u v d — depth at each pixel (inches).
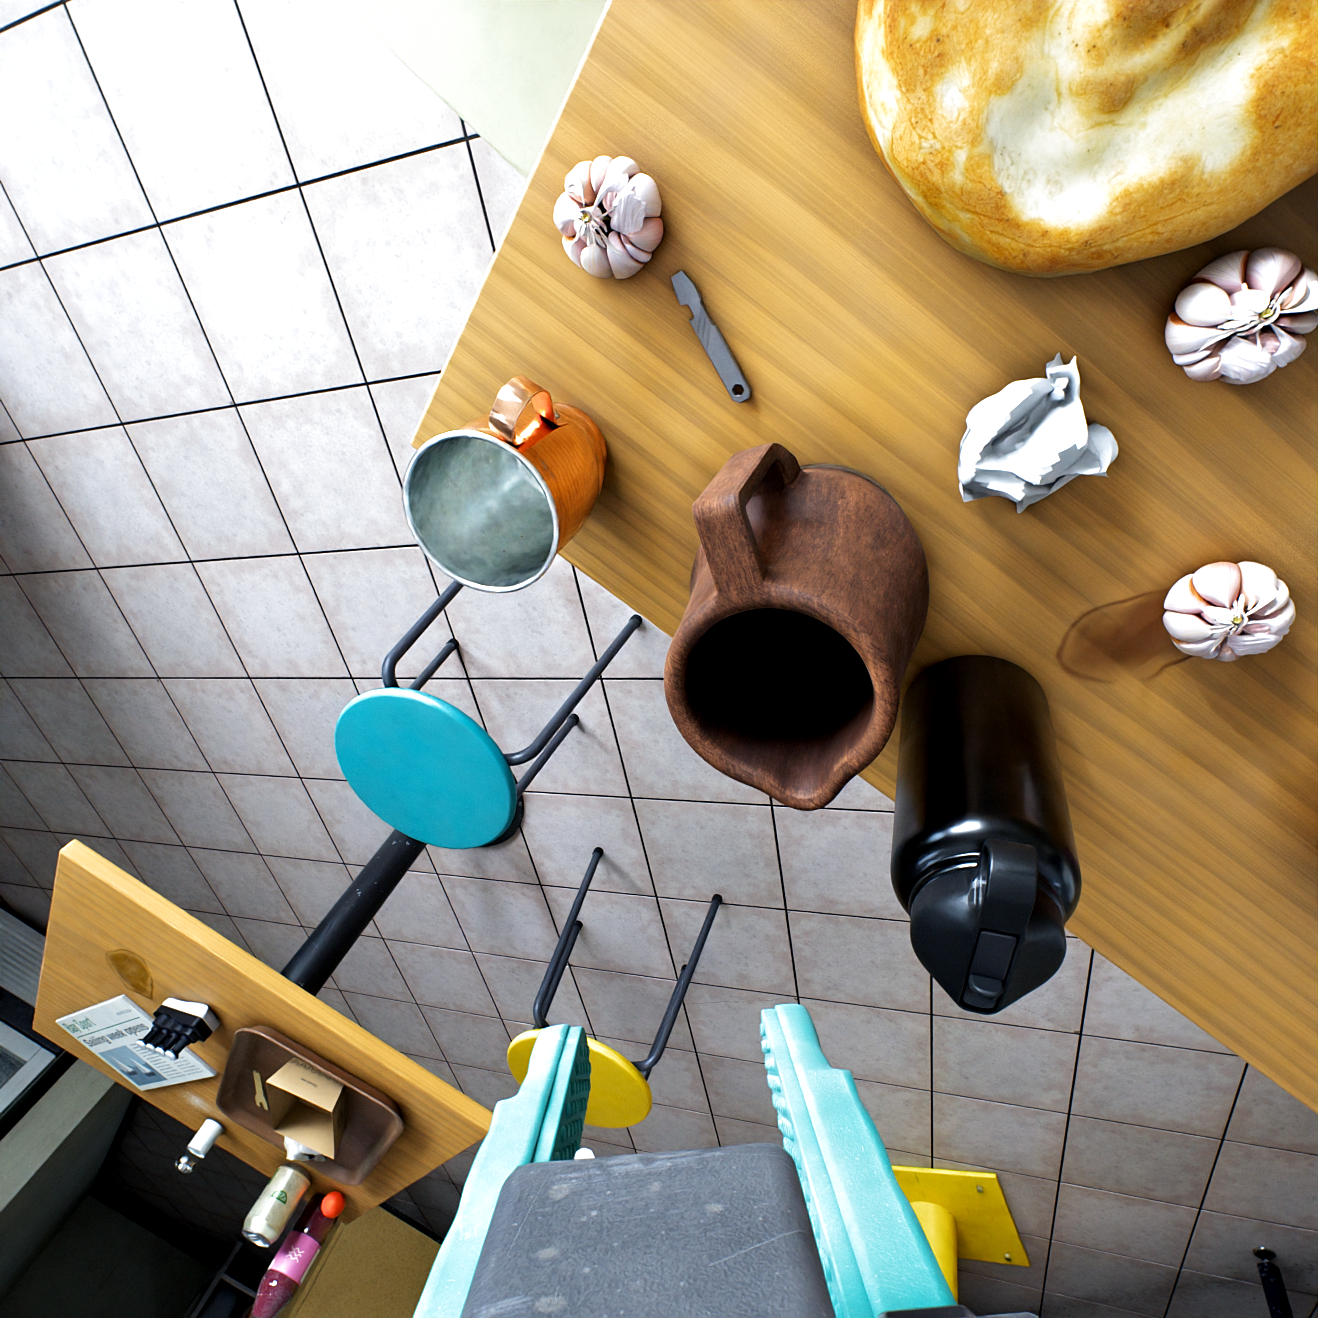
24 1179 98.01
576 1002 86.66
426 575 61.17
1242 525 16.71
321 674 70.67
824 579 13.68
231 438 59.70
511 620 61.07
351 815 80.56
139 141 49.45
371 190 46.88
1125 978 62.11
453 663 65.23
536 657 62.28
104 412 62.02
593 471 18.05
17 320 59.72
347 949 58.54
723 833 66.47
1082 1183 77.64
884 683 13.39
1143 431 16.33
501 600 60.33
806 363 17.56
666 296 17.67
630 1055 89.24
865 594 13.97
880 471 18.34
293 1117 48.09
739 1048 82.32
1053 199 13.58
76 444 64.70
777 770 15.41
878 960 69.18
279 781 81.16
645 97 15.77
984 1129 77.61
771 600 13.36
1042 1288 90.24
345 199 47.62
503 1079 101.29
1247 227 14.14
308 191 48.01
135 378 59.36
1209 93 12.27
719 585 13.54
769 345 17.59
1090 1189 77.77
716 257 16.95
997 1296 94.14
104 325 57.63
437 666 60.72
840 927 68.37
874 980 70.71
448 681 66.47
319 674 70.74
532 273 18.25
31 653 82.27
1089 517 17.52
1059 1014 66.29
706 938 67.23
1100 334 15.65
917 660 20.62
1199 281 14.39
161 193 50.87
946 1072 74.64
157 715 81.42
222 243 51.48
